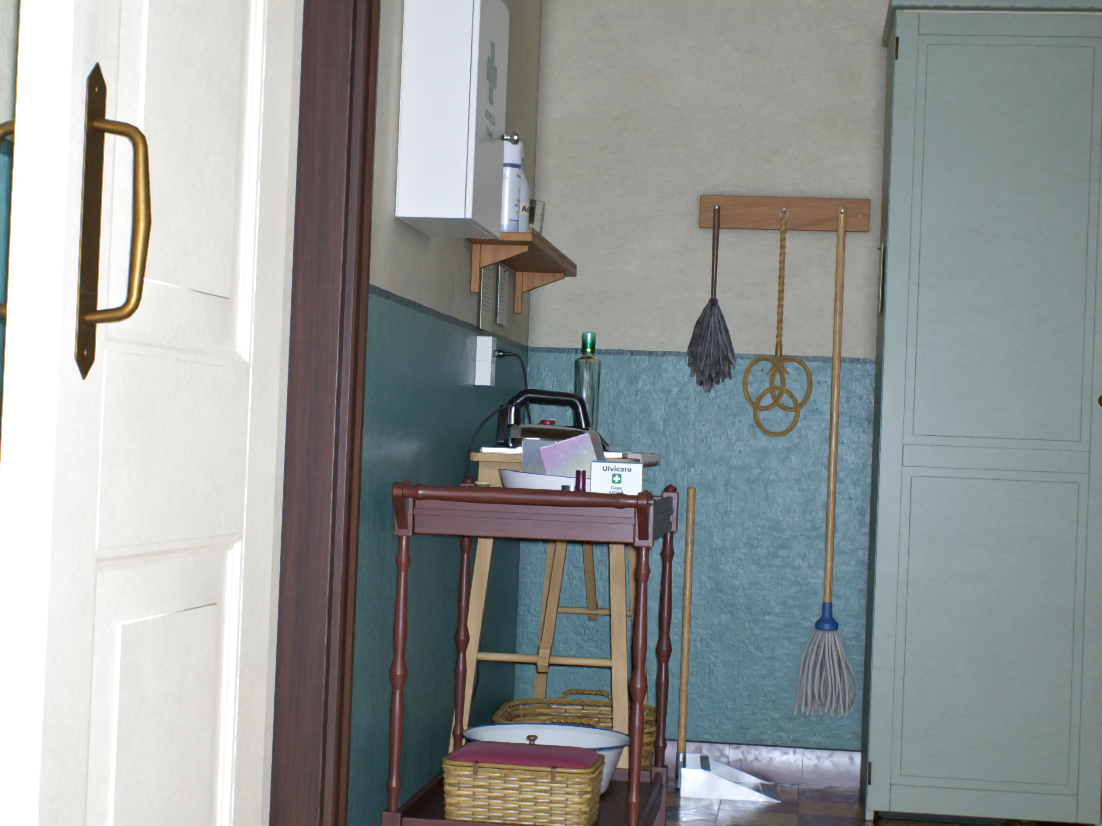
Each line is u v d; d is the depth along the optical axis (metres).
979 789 4.902
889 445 4.939
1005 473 4.911
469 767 3.782
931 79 4.948
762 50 5.508
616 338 5.541
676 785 5.288
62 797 1.442
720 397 5.502
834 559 5.455
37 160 1.412
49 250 1.409
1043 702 4.884
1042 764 4.881
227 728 1.807
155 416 1.594
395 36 3.656
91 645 1.483
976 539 4.912
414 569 4.033
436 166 3.700
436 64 3.704
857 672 5.442
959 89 4.939
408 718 4.030
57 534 1.417
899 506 4.933
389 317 3.697
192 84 1.654
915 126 4.955
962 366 4.924
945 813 4.905
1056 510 4.890
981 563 4.909
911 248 4.950
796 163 5.490
